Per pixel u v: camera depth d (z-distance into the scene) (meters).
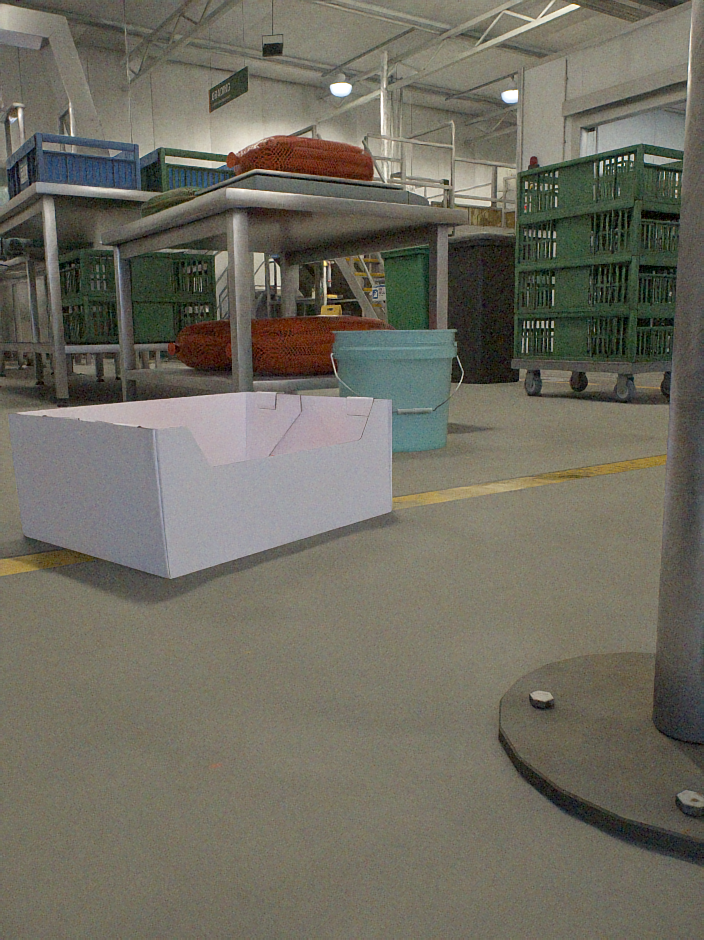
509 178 13.993
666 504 0.519
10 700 0.623
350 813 0.471
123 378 2.736
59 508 1.056
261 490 1.024
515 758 0.514
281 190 2.026
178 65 15.148
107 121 14.569
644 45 7.389
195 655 0.704
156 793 0.494
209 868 0.424
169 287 3.489
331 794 0.490
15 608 0.832
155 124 15.057
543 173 3.149
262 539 1.034
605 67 7.764
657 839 0.435
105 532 0.994
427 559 0.989
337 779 0.507
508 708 0.574
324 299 13.317
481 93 17.462
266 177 1.999
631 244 2.848
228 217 1.931
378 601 0.838
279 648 0.717
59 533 1.067
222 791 0.495
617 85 7.545
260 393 1.402
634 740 0.527
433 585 0.888
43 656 0.707
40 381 4.565
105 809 0.478
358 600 0.842
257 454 1.426
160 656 0.703
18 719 0.592
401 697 0.619
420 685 0.639
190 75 15.300
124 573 0.948
